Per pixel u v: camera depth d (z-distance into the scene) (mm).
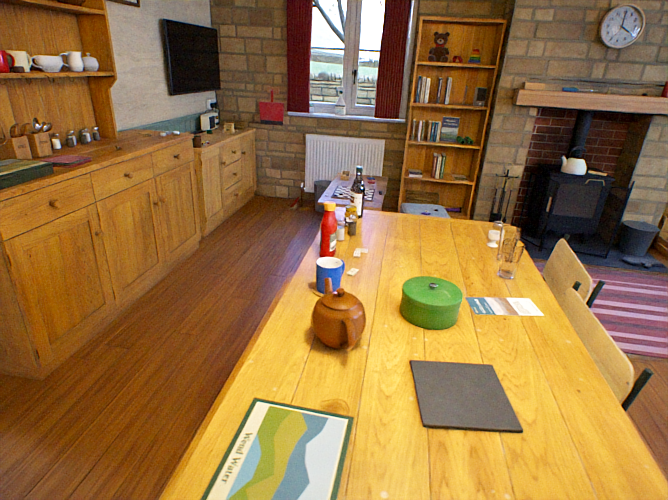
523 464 768
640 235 3550
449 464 761
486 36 3723
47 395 1869
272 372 961
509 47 3397
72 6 2162
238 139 3987
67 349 2082
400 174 4365
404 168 4038
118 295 2390
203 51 3862
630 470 768
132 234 2467
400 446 792
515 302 1304
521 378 984
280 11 3941
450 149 4161
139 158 2437
